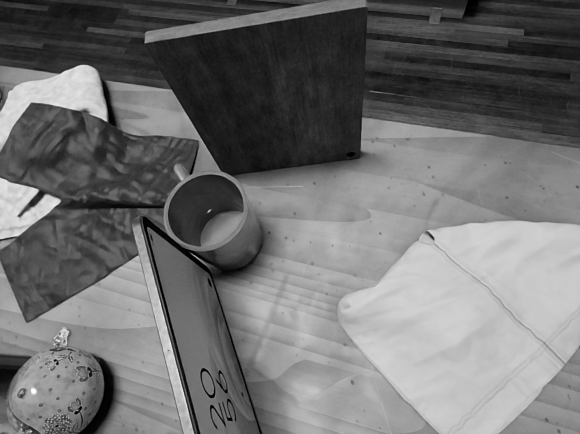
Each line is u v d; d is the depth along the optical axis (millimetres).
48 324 441
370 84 1575
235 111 370
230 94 348
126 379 410
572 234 385
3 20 1970
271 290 424
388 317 379
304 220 446
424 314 374
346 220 440
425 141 462
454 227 410
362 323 385
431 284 385
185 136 505
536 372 360
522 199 424
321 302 413
